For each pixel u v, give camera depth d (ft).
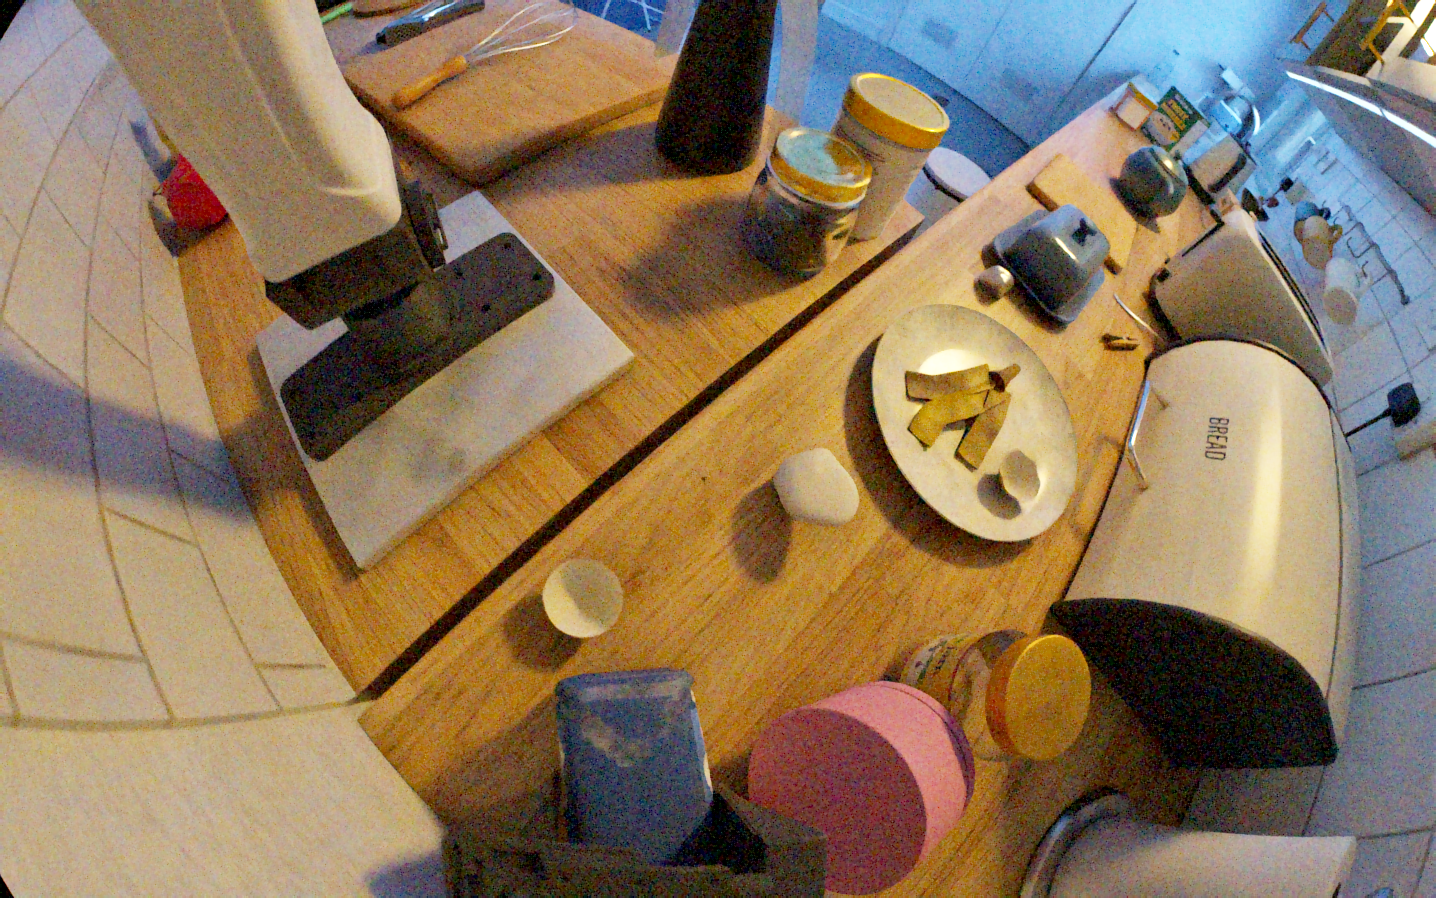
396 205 0.501
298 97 0.257
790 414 1.115
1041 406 1.246
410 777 0.700
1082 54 5.784
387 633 0.788
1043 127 7.498
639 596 0.918
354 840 0.442
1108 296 1.618
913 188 4.639
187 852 0.173
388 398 0.868
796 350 1.179
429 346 0.879
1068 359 1.403
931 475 1.086
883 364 1.152
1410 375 0.721
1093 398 1.370
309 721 0.573
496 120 1.209
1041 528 1.082
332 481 0.816
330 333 0.916
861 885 0.556
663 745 0.578
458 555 0.872
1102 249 1.398
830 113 6.660
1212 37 3.596
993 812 0.871
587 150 1.310
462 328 0.950
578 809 0.525
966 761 0.635
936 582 1.043
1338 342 1.319
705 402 1.199
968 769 0.630
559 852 0.361
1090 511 1.208
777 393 1.127
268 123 0.253
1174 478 1.011
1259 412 0.942
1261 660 0.590
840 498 0.925
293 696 0.552
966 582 1.057
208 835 0.219
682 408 1.083
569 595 0.880
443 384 0.934
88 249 0.378
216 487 0.701
